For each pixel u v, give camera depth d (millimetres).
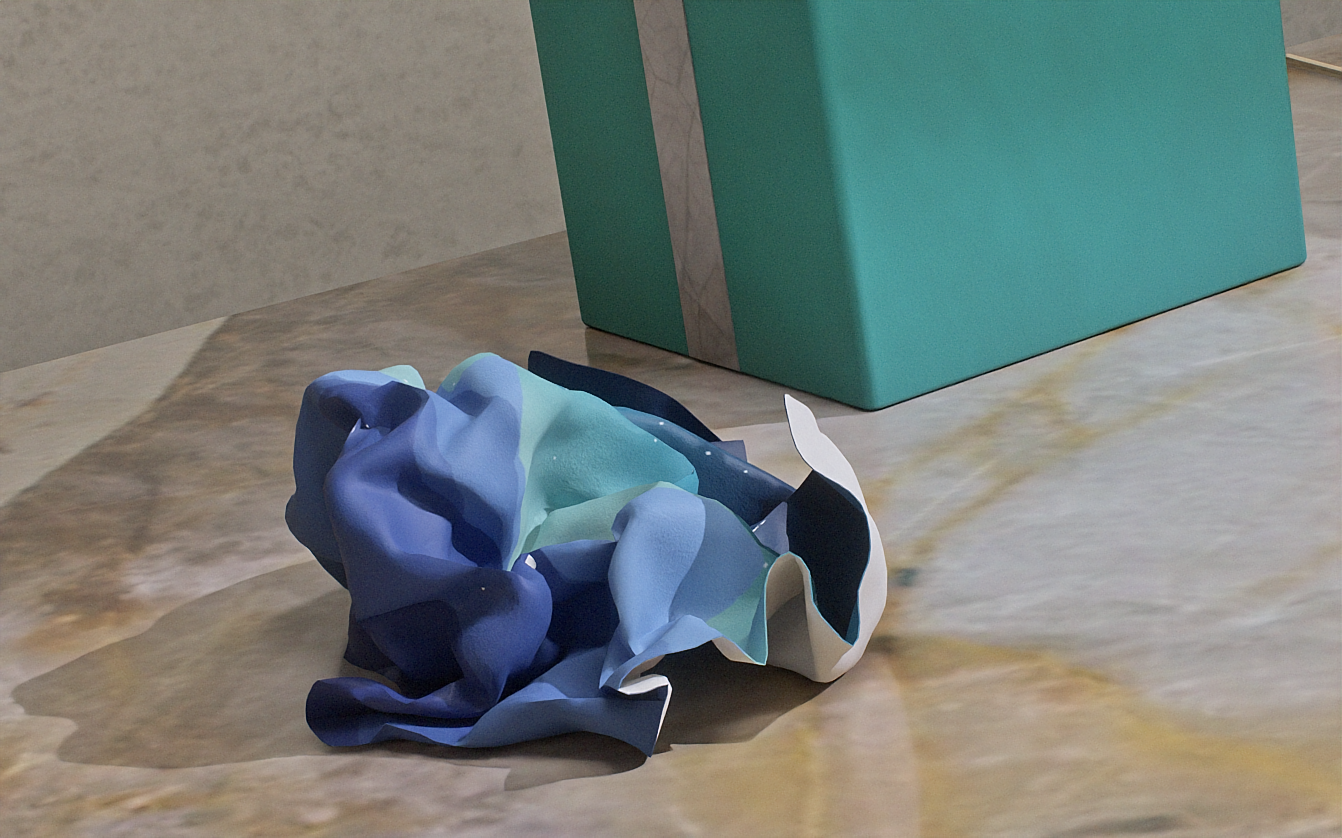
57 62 1035
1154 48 858
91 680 745
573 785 655
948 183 834
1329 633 669
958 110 832
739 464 739
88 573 811
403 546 676
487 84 1086
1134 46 855
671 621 684
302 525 726
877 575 675
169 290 1062
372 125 1075
